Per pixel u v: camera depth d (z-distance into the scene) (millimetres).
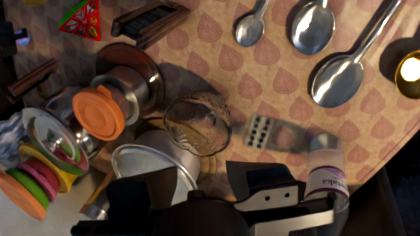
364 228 433
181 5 361
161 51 423
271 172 155
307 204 152
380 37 297
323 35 319
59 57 509
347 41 316
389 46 298
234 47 378
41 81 512
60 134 450
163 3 346
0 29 346
